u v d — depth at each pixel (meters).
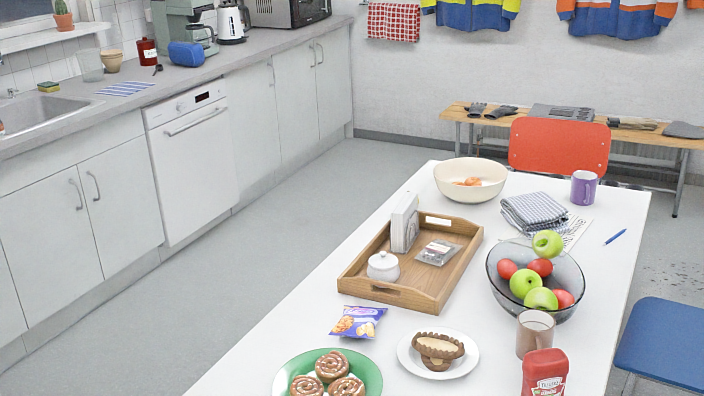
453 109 4.028
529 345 1.391
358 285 1.659
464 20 4.058
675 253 3.203
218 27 3.804
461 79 4.335
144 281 3.179
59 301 2.712
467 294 1.669
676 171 3.916
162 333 2.790
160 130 3.051
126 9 3.492
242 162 3.698
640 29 3.606
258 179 3.870
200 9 3.418
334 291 1.708
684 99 3.741
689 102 3.735
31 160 2.483
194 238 3.538
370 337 1.461
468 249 1.788
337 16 4.536
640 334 1.941
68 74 3.235
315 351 1.454
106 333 2.807
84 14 3.300
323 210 3.807
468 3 3.988
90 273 2.836
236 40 3.814
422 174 2.383
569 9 3.719
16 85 2.995
